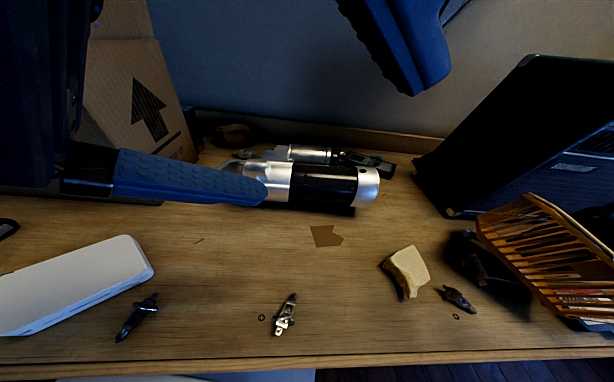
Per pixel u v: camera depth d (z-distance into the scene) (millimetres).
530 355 215
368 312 226
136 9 207
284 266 256
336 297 234
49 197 287
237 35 388
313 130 537
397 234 331
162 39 392
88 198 289
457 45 406
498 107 309
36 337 171
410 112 530
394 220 358
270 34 387
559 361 930
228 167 328
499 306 255
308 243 291
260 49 408
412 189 450
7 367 156
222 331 193
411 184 467
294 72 445
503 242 307
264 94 485
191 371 168
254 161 246
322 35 390
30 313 165
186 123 350
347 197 298
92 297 182
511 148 285
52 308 169
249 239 282
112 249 217
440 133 588
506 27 382
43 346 168
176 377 204
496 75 455
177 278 226
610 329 235
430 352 205
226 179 87
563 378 879
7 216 257
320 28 380
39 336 172
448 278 277
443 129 577
